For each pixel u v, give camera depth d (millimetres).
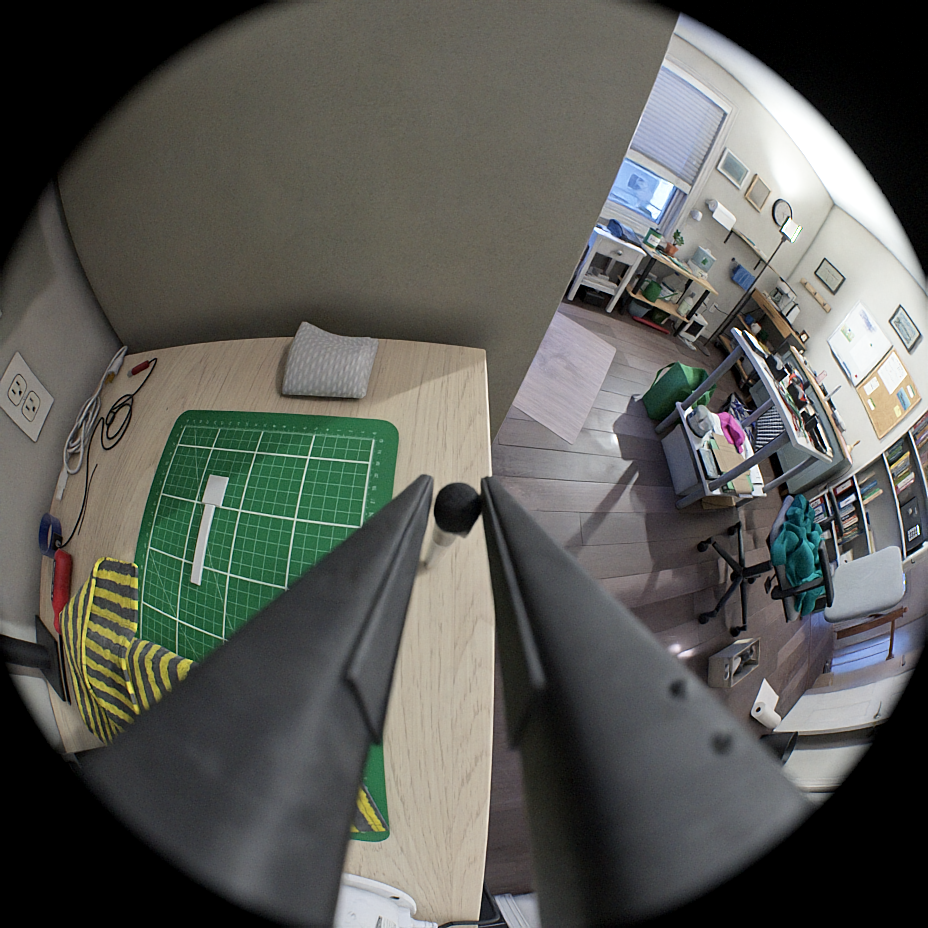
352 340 275
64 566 84
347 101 88
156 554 150
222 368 244
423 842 85
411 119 114
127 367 221
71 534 111
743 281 1421
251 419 221
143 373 223
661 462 1257
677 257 1545
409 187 172
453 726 148
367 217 194
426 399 262
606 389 1405
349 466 219
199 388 229
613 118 93
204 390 229
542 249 224
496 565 52
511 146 136
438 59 62
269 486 200
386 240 217
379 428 238
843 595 317
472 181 168
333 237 207
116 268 128
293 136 105
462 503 86
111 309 173
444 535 104
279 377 249
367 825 86
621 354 1592
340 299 273
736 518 1202
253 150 103
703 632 886
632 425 1326
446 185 171
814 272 813
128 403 199
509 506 71
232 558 169
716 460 1007
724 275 1518
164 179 78
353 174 154
